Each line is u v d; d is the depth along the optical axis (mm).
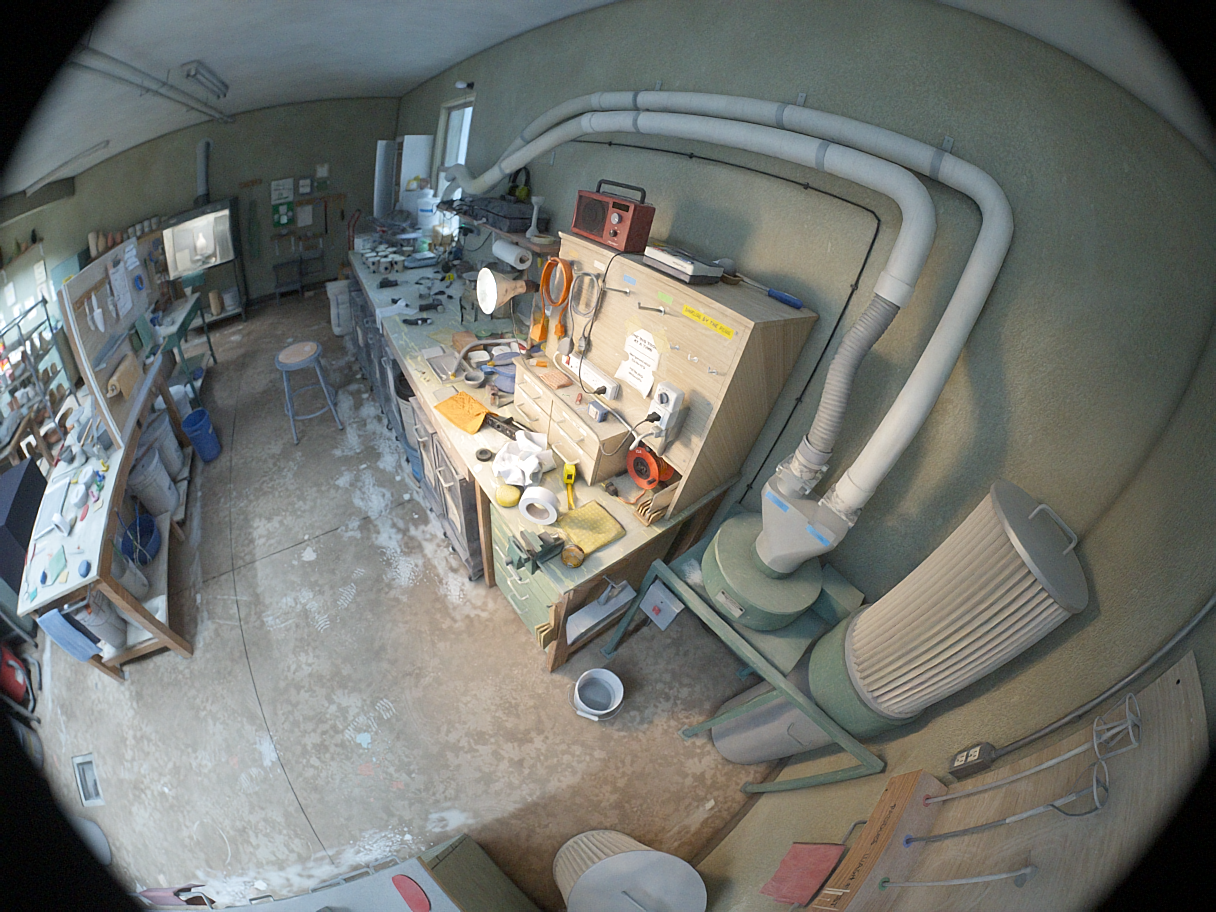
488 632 1573
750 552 1071
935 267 702
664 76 1016
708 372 838
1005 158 429
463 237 2579
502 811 958
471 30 1308
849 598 999
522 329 1951
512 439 1275
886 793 451
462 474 1293
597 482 1199
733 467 1302
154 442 1136
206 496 1503
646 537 1082
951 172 512
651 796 1115
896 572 1006
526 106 1601
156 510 1104
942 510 855
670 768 1226
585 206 1024
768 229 1020
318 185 3184
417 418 1572
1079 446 493
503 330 1879
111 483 620
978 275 563
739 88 864
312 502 1798
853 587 1035
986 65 317
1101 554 385
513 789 1045
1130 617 202
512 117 1718
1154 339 243
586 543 1013
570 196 1602
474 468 1139
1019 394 616
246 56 696
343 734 986
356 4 679
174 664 751
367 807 784
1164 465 232
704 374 886
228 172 2176
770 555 977
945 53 381
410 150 2548
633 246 988
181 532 1218
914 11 354
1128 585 247
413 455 1907
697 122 839
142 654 646
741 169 998
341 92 2360
